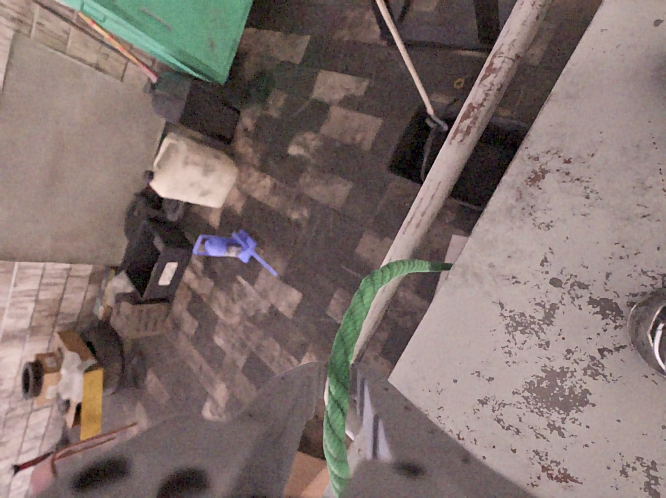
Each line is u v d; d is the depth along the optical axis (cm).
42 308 215.4
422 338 18.8
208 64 156.1
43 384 204.9
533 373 15.7
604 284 14.4
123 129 198.1
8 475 254.7
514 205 16.6
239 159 167.1
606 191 14.6
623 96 14.5
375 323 23.1
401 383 19.4
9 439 241.1
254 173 159.9
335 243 129.9
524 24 18.6
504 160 96.6
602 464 14.1
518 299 16.2
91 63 175.3
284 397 7.6
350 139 129.0
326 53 138.9
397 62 119.5
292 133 147.1
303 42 146.9
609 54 14.8
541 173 16.0
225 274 167.5
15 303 201.5
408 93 116.2
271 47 158.9
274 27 158.6
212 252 141.7
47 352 224.2
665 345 10.5
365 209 123.1
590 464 14.3
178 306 190.0
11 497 266.5
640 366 13.6
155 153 216.1
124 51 153.2
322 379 9.9
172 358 190.0
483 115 19.8
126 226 210.3
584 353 14.6
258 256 142.2
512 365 16.2
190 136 194.4
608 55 14.9
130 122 199.1
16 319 206.3
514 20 18.9
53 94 167.9
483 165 99.9
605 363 14.2
